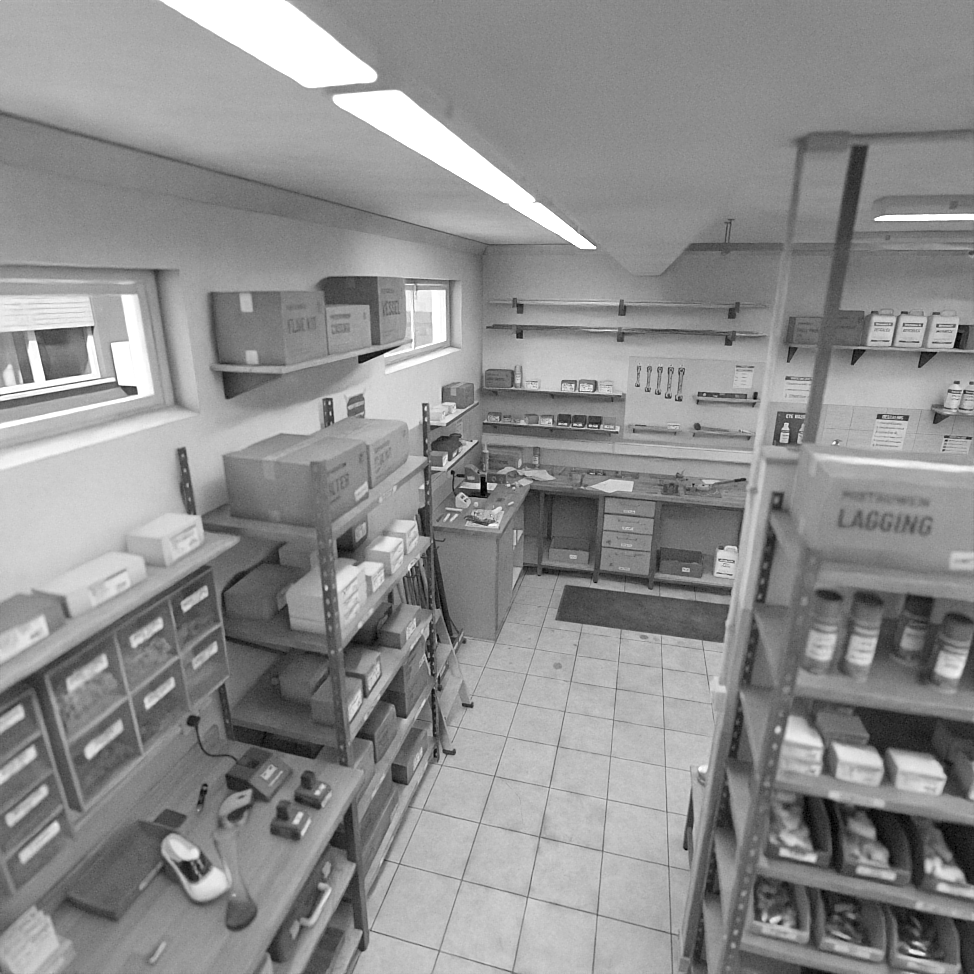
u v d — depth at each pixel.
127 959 1.430
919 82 0.997
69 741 1.412
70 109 1.190
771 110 0.337
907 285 4.387
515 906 2.423
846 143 1.316
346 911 2.396
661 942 2.290
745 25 0.229
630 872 2.570
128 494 1.697
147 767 1.848
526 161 0.484
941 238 3.395
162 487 1.821
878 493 1.193
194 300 1.886
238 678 2.269
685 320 4.859
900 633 1.382
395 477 2.375
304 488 1.827
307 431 2.616
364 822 2.367
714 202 0.698
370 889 2.486
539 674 3.915
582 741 3.330
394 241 3.331
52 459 1.462
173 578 1.569
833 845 1.509
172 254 1.780
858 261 4.421
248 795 1.804
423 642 2.867
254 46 0.695
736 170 0.508
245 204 2.065
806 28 0.231
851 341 4.387
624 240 1.277
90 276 1.626
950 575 1.205
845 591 1.613
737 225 3.265
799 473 1.455
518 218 3.080
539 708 3.594
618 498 4.852
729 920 1.576
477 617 4.261
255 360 1.956
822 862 1.459
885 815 1.544
